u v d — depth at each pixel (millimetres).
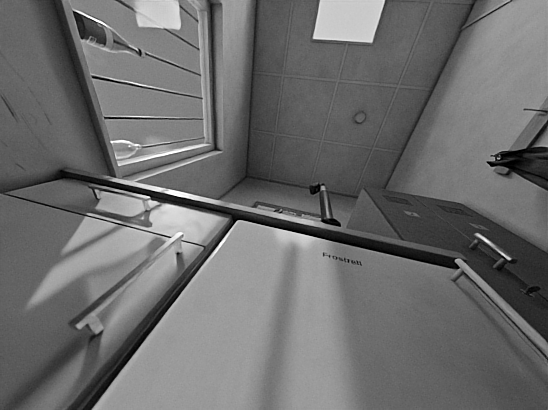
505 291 515
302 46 1844
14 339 211
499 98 1097
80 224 404
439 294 338
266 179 2605
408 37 1646
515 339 276
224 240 403
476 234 686
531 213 830
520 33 1048
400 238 734
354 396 197
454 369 231
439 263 443
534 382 227
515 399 210
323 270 357
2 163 490
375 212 995
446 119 1499
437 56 1658
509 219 911
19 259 307
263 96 2130
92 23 600
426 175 1585
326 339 245
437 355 244
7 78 467
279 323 256
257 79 2066
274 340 236
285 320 261
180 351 214
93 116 659
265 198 2060
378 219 943
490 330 285
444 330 276
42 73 525
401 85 1803
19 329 220
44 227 382
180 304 264
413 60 1706
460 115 1364
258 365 211
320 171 2374
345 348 238
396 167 2120
